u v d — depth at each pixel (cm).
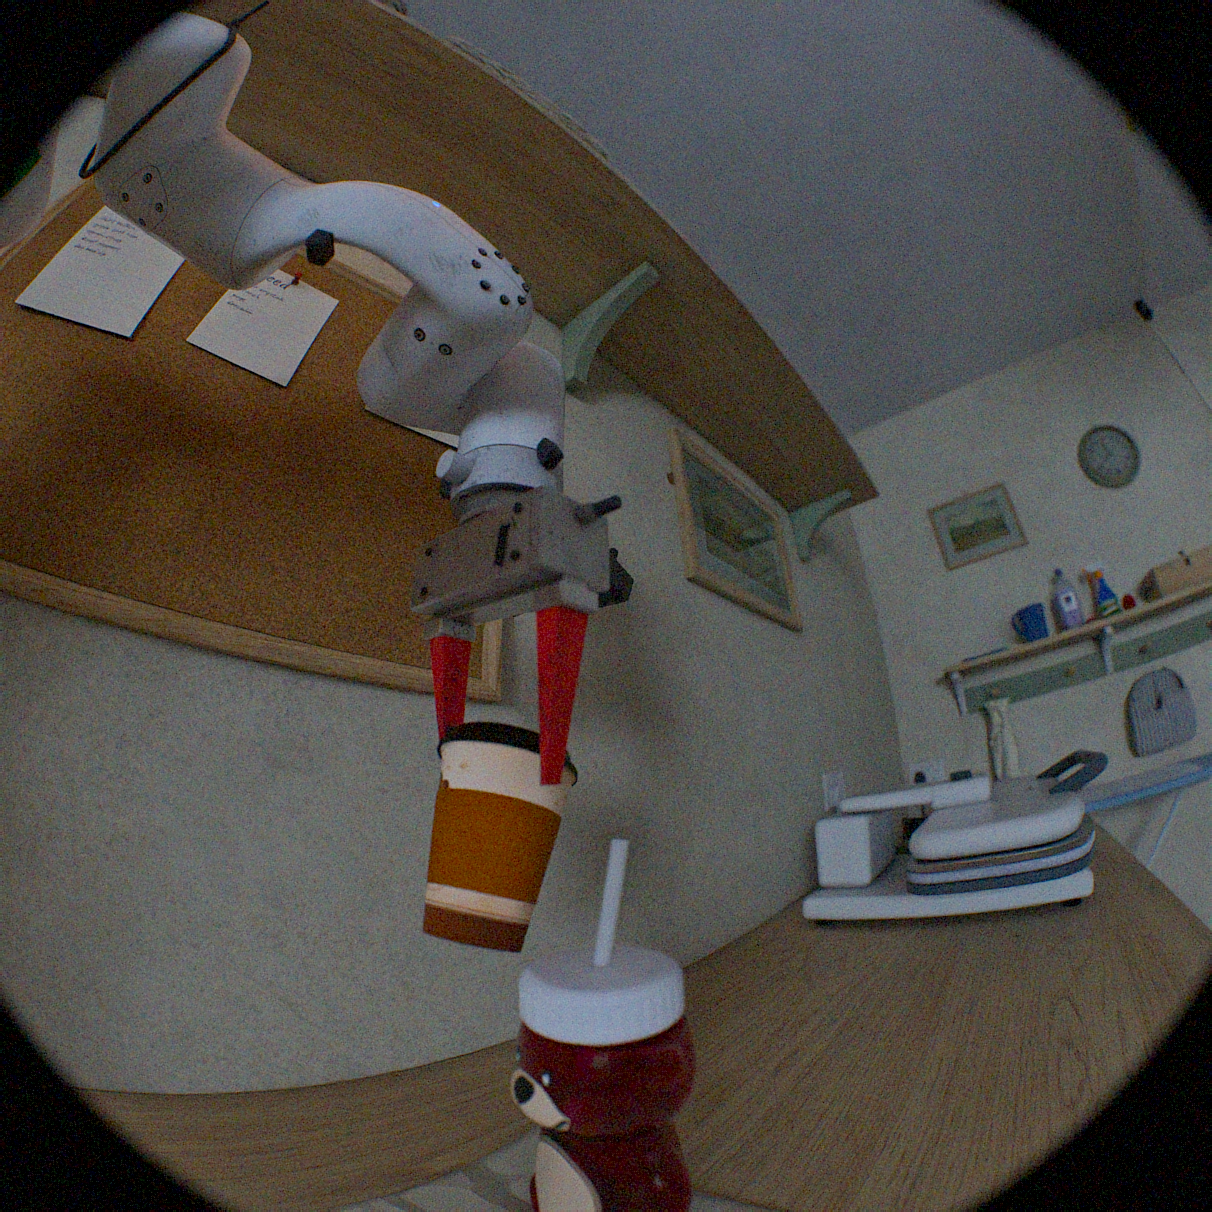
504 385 30.6
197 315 31.1
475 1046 31.6
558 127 43.3
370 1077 24.2
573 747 51.8
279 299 37.8
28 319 18.3
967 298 135.2
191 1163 8.7
